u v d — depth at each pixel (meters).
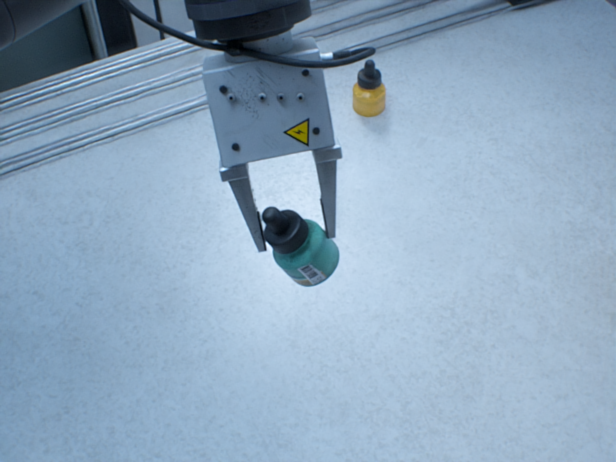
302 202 1.185
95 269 1.121
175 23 1.667
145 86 1.334
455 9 1.474
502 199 1.174
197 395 0.990
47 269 1.124
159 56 1.400
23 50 1.772
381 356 1.016
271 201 1.188
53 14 0.665
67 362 1.026
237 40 0.655
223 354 1.026
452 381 0.989
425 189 1.192
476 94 1.321
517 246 1.118
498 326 1.036
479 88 1.331
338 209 1.173
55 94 1.355
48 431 0.965
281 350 1.027
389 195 1.187
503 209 1.162
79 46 1.829
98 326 1.060
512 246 1.118
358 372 1.002
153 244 1.145
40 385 1.006
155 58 1.399
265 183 1.212
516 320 1.041
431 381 0.990
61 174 1.241
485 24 1.442
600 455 0.918
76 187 1.222
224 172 0.709
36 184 1.230
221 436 0.954
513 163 1.219
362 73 1.265
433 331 1.036
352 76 1.361
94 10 1.574
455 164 1.222
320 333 1.041
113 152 1.267
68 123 1.316
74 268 1.123
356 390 0.987
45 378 1.012
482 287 1.076
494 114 1.289
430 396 0.977
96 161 1.256
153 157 1.256
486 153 1.234
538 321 1.039
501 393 0.975
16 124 1.289
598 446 0.925
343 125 1.285
